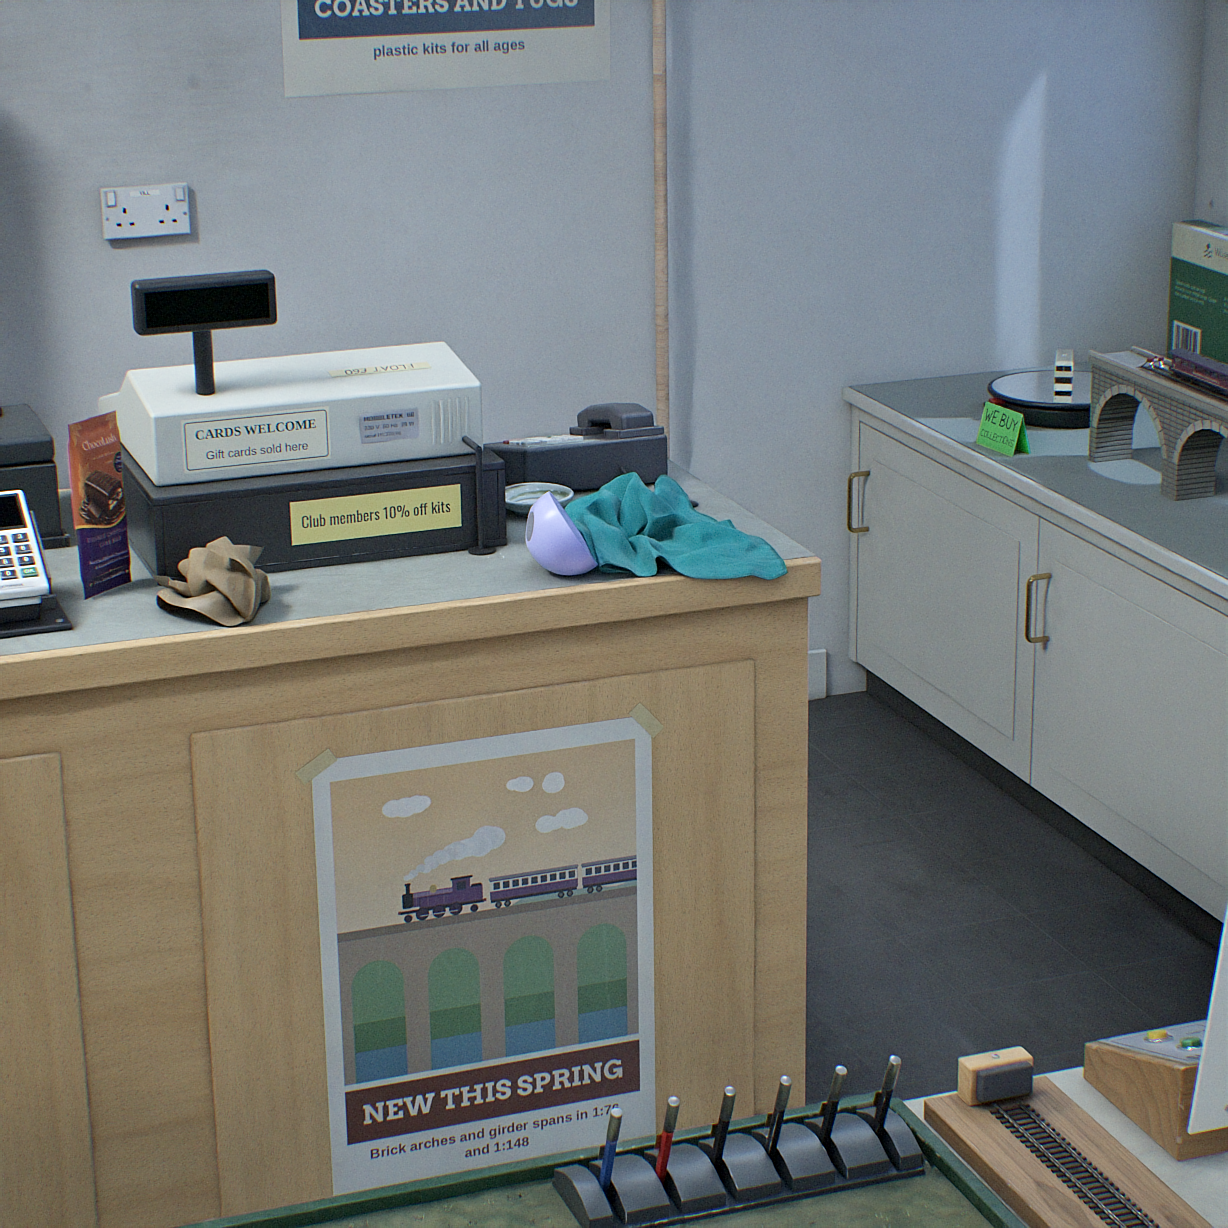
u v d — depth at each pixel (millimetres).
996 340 5360
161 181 4718
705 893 3285
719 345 5162
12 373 4725
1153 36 5287
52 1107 3075
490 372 5022
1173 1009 4132
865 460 5255
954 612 4966
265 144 4761
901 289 5258
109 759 2989
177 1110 3138
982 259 5299
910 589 5128
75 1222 3125
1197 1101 1984
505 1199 1978
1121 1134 2057
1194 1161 2017
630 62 4944
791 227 5144
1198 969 4260
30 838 2976
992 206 5274
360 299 4899
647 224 5044
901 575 5158
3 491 3226
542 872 3201
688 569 3142
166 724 3000
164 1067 3117
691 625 3184
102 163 4675
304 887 3103
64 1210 3116
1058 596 4591
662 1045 3325
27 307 4702
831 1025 4098
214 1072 3132
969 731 4974
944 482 4948
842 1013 4135
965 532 4886
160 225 4709
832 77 5085
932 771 5065
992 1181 1980
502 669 3118
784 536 3265
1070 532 4540
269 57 4721
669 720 3201
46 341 4729
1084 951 4328
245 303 3131
